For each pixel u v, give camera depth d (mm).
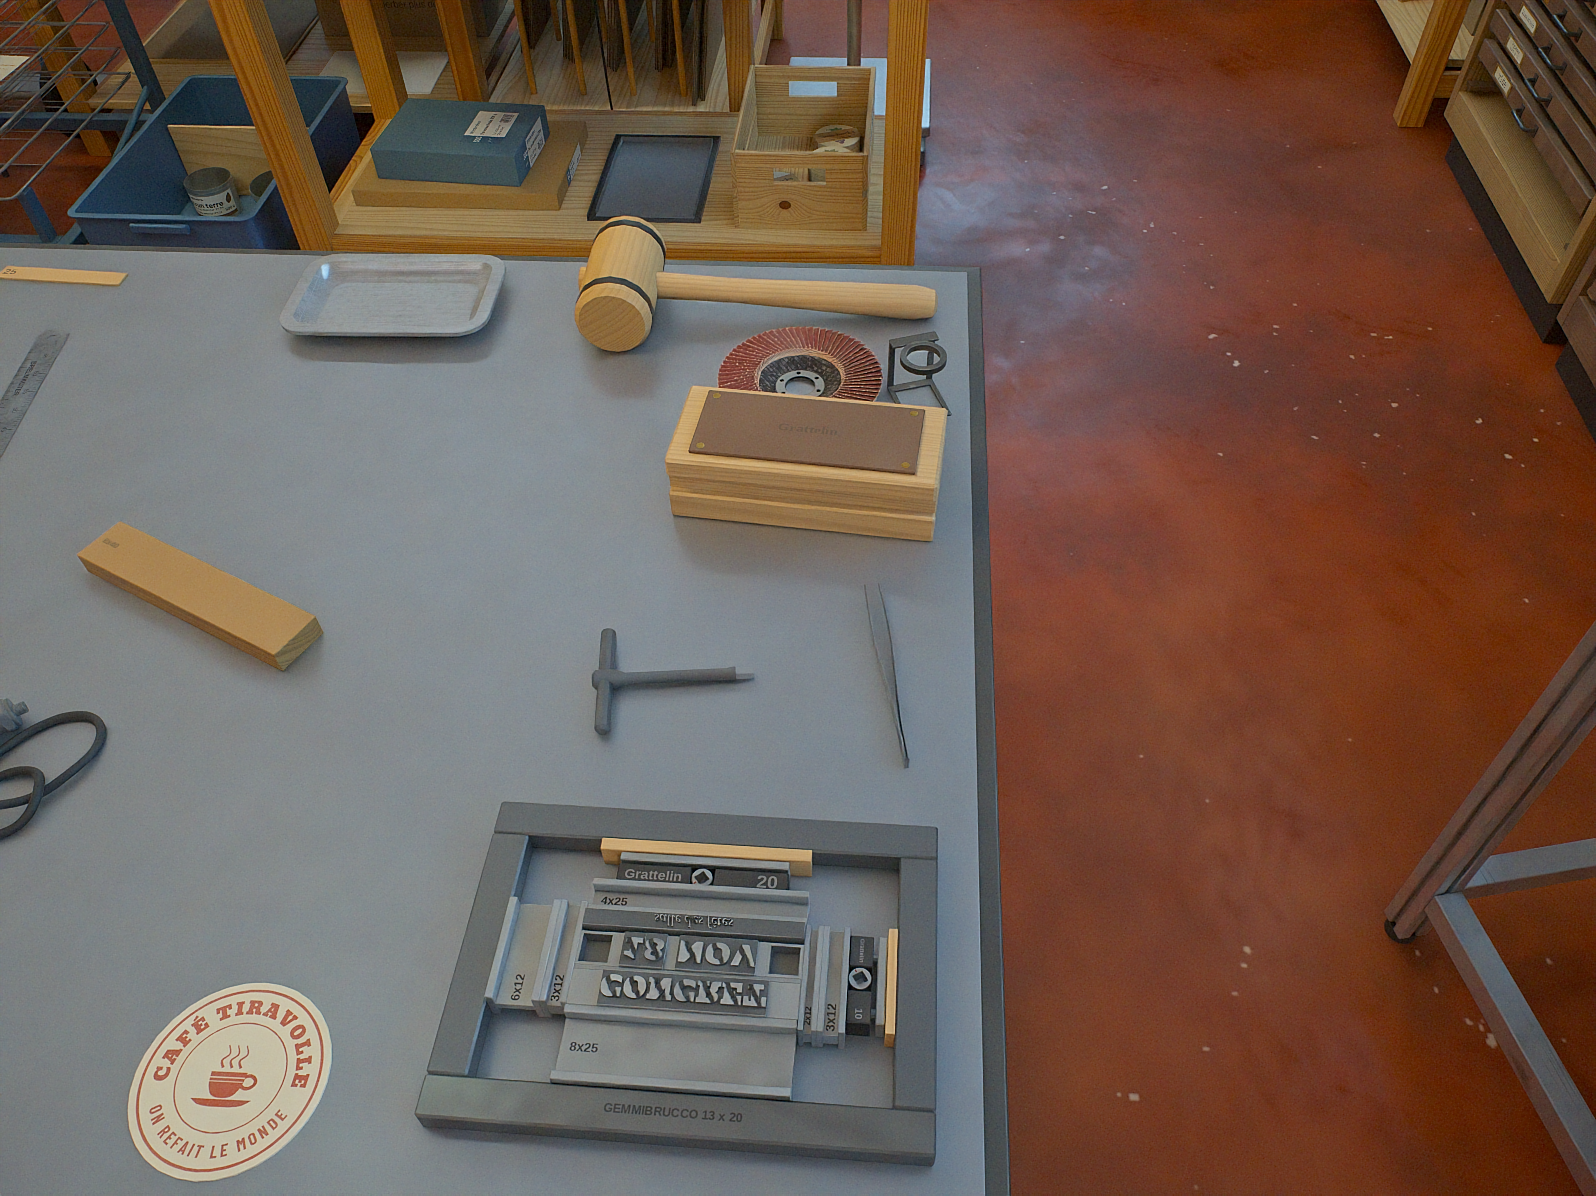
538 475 868
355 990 616
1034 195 2786
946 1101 573
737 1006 583
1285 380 2325
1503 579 1977
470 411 917
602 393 927
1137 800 1720
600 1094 563
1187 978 1545
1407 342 2393
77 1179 559
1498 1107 1432
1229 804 1712
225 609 767
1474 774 1734
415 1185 554
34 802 684
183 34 3119
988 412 2285
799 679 740
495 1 3120
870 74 2468
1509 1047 1359
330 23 3083
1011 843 1679
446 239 2395
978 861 656
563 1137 564
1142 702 1833
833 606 779
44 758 716
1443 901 1457
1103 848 1671
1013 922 1602
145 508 855
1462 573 1988
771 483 797
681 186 2498
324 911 646
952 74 3188
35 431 914
